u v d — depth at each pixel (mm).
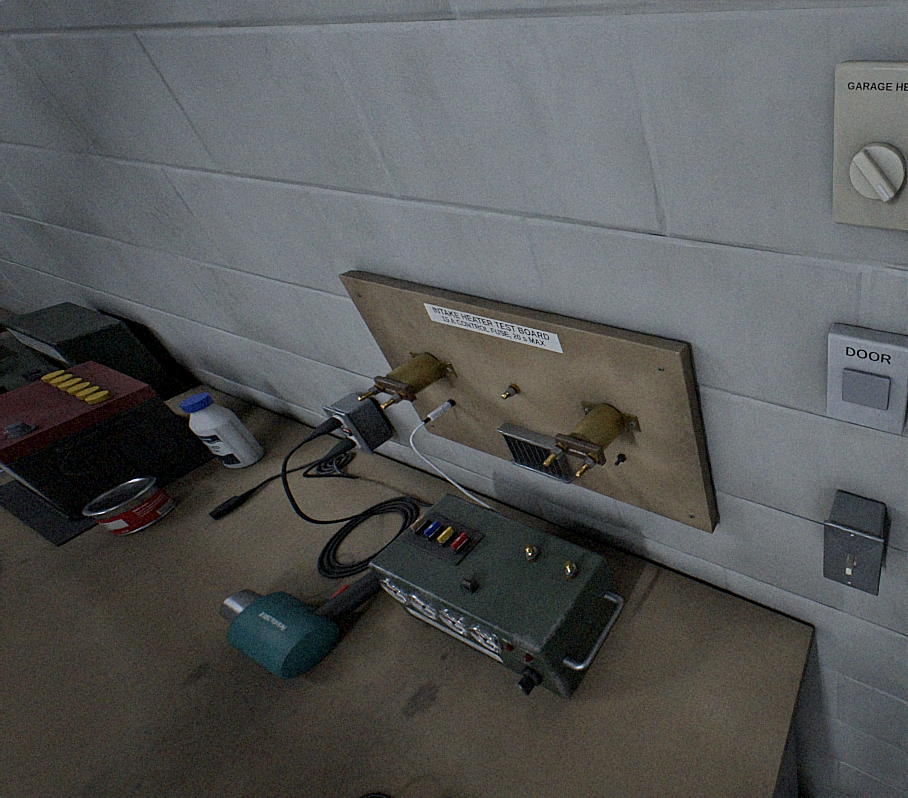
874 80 283
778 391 483
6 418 825
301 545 803
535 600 593
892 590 582
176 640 677
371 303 645
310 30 471
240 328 929
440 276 598
